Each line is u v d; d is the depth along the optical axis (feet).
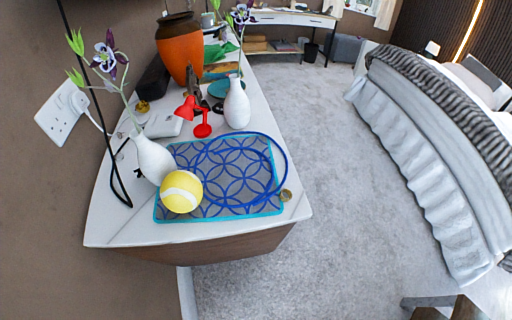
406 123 3.385
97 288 0.740
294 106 5.274
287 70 6.840
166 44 1.169
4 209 0.264
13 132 0.346
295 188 0.987
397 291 2.249
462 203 2.064
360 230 3.056
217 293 2.434
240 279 2.592
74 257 0.654
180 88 1.629
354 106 5.476
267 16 5.058
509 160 1.138
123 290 0.994
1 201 0.254
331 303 2.301
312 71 6.921
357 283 2.463
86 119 0.982
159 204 0.896
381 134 4.362
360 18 6.734
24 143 0.425
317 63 7.550
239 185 0.981
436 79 2.482
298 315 2.219
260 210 0.897
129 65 1.656
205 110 1.141
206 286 2.492
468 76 3.045
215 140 1.178
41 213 0.499
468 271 1.659
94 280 0.746
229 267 2.707
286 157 1.094
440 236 2.510
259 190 0.964
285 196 0.958
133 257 1.310
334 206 3.378
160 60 1.696
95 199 0.894
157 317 1.268
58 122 0.672
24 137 0.424
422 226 2.971
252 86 1.620
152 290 1.407
